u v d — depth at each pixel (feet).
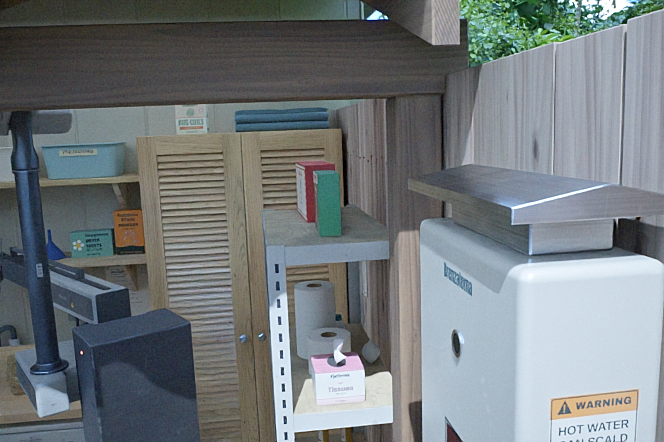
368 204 6.427
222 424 7.956
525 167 2.647
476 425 2.026
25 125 4.396
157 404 4.614
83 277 5.587
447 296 2.269
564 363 1.663
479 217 2.160
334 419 4.321
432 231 2.429
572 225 1.780
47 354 4.670
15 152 4.401
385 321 5.880
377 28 3.561
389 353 5.775
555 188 1.680
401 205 3.747
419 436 4.008
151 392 4.574
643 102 1.809
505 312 1.733
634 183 1.878
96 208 8.703
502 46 55.799
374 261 6.276
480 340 1.947
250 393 7.926
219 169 7.449
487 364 1.896
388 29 3.571
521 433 1.692
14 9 8.146
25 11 8.169
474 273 1.968
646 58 1.781
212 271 7.620
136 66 3.411
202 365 7.799
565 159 2.300
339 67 3.566
